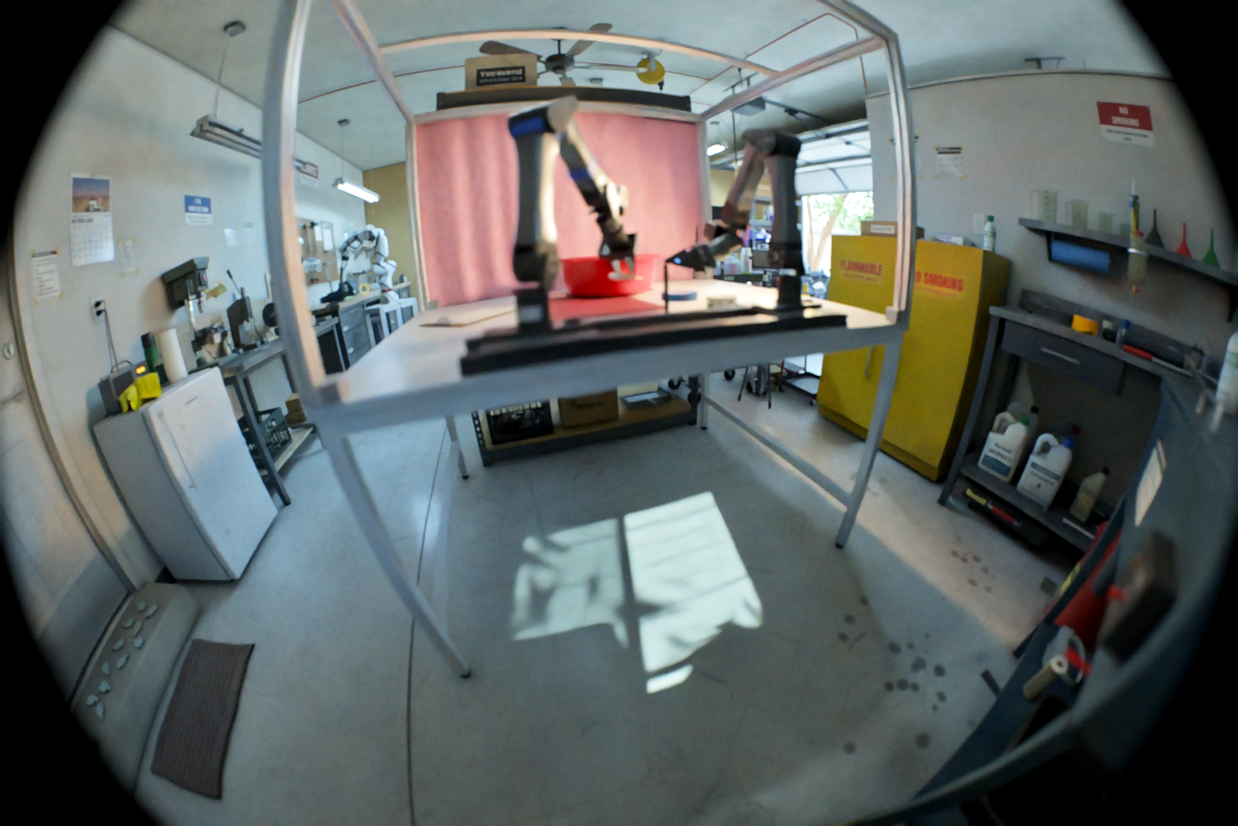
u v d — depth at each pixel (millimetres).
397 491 1608
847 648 776
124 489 540
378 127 2715
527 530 1383
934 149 1258
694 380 2044
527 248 566
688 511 1452
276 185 316
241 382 1168
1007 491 940
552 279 580
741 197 809
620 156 1478
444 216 1340
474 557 1235
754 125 3867
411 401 501
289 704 536
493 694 741
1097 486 585
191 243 1062
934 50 1236
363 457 1911
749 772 516
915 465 1470
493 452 1814
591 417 2011
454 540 1315
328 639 796
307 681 631
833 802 388
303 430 1850
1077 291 749
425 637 888
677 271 1754
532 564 1214
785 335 683
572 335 576
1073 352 603
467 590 1086
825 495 1444
